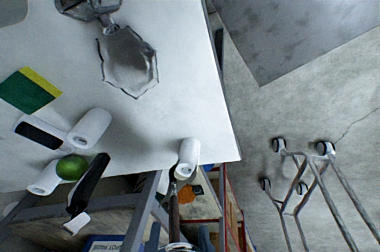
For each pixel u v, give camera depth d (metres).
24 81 0.367
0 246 0.671
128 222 0.599
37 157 0.550
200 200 1.263
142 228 0.506
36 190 0.511
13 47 0.355
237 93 1.352
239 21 0.366
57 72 0.374
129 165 0.538
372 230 0.995
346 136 1.496
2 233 0.648
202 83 0.351
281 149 1.478
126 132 0.456
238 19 0.364
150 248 0.224
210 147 0.457
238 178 1.979
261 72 0.421
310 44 0.381
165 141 0.461
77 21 0.313
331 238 2.454
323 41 0.377
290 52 0.391
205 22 0.292
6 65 0.379
